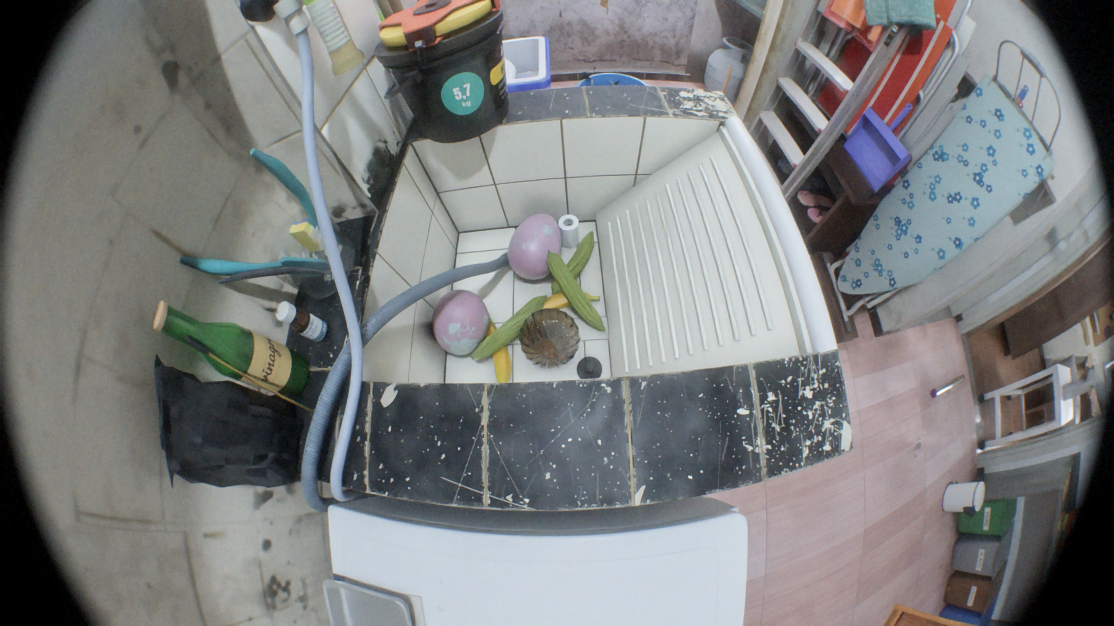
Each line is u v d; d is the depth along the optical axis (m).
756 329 0.410
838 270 1.292
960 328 1.002
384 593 0.271
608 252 0.700
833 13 0.571
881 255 0.830
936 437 0.831
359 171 0.397
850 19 0.495
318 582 0.305
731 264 0.464
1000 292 0.625
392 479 0.304
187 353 0.204
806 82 0.965
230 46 0.149
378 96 0.421
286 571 0.255
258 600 0.179
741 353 0.421
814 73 0.903
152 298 0.157
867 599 0.588
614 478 0.294
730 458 0.288
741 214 0.462
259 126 0.260
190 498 0.156
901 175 0.683
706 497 0.405
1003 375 0.755
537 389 0.337
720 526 0.290
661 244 0.587
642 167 0.622
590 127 0.530
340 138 0.343
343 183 0.389
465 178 0.635
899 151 0.588
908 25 0.332
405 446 0.320
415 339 0.547
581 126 0.528
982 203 0.324
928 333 1.070
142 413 0.125
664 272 0.568
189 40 0.108
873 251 0.872
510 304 0.719
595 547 0.298
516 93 0.559
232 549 0.184
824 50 0.765
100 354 0.080
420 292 0.454
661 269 0.571
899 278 0.743
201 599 0.096
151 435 0.130
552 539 0.305
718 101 0.520
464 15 0.309
